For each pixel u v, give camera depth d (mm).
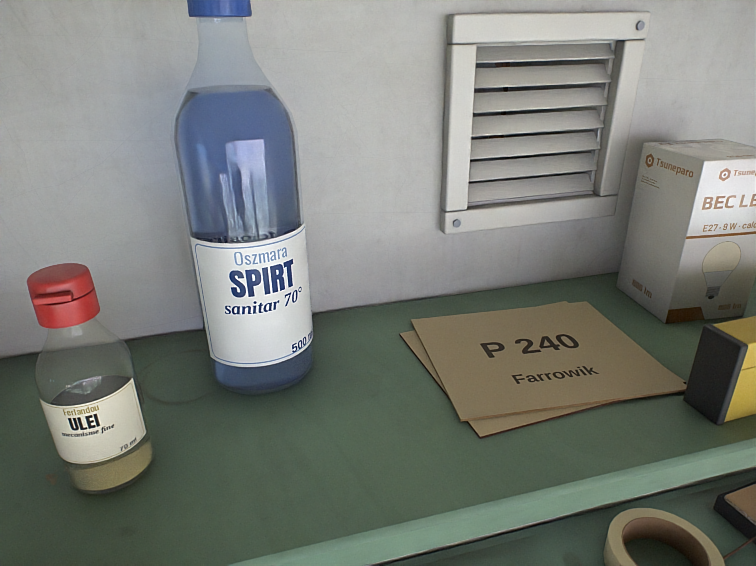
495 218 415
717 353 286
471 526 247
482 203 420
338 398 320
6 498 255
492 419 298
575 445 281
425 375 340
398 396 321
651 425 294
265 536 233
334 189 384
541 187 428
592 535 584
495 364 344
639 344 368
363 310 420
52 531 237
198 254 290
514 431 291
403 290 433
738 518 583
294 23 334
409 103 373
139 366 354
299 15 333
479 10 361
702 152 366
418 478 262
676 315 391
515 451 278
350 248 406
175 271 378
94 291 233
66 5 301
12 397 326
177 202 359
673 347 364
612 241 469
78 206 344
